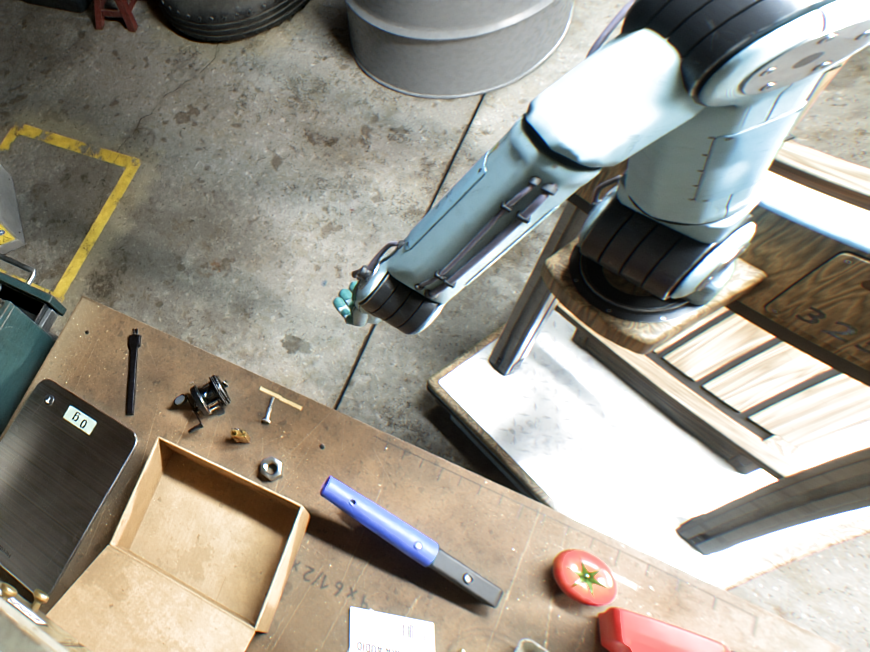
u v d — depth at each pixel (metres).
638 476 1.564
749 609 0.917
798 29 0.552
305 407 1.174
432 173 2.192
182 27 2.703
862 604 1.555
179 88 2.681
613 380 1.651
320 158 2.346
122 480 1.226
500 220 0.721
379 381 1.983
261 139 2.457
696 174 0.731
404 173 2.223
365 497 1.089
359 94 2.401
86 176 2.653
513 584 0.985
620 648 0.850
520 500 1.022
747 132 0.662
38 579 1.176
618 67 0.622
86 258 2.493
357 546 1.065
